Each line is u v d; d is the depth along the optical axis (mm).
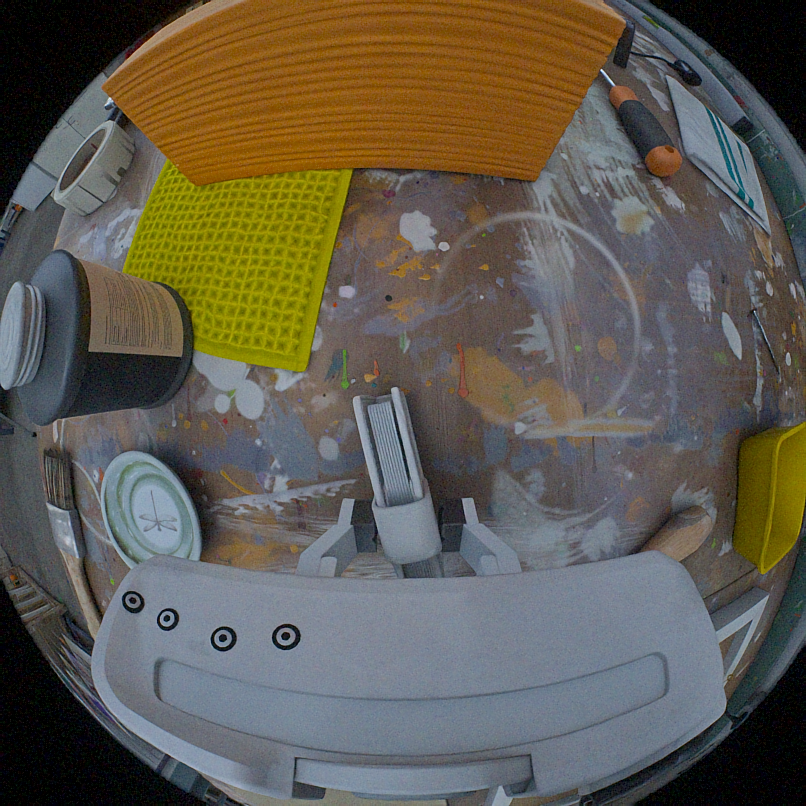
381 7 73
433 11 75
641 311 206
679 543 179
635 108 182
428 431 201
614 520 204
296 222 196
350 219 201
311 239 197
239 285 195
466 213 203
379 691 64
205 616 75
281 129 150
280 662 68
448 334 202
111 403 139
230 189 195
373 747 51
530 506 202
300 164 186
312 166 190
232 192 195
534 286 204
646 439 205
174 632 68
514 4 65
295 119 143
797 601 172
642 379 206
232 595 84
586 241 206
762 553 160
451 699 64
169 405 196
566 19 67
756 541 172
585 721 53
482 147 170
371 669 69
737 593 209
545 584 92
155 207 193
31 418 95
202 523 196
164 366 169
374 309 201
